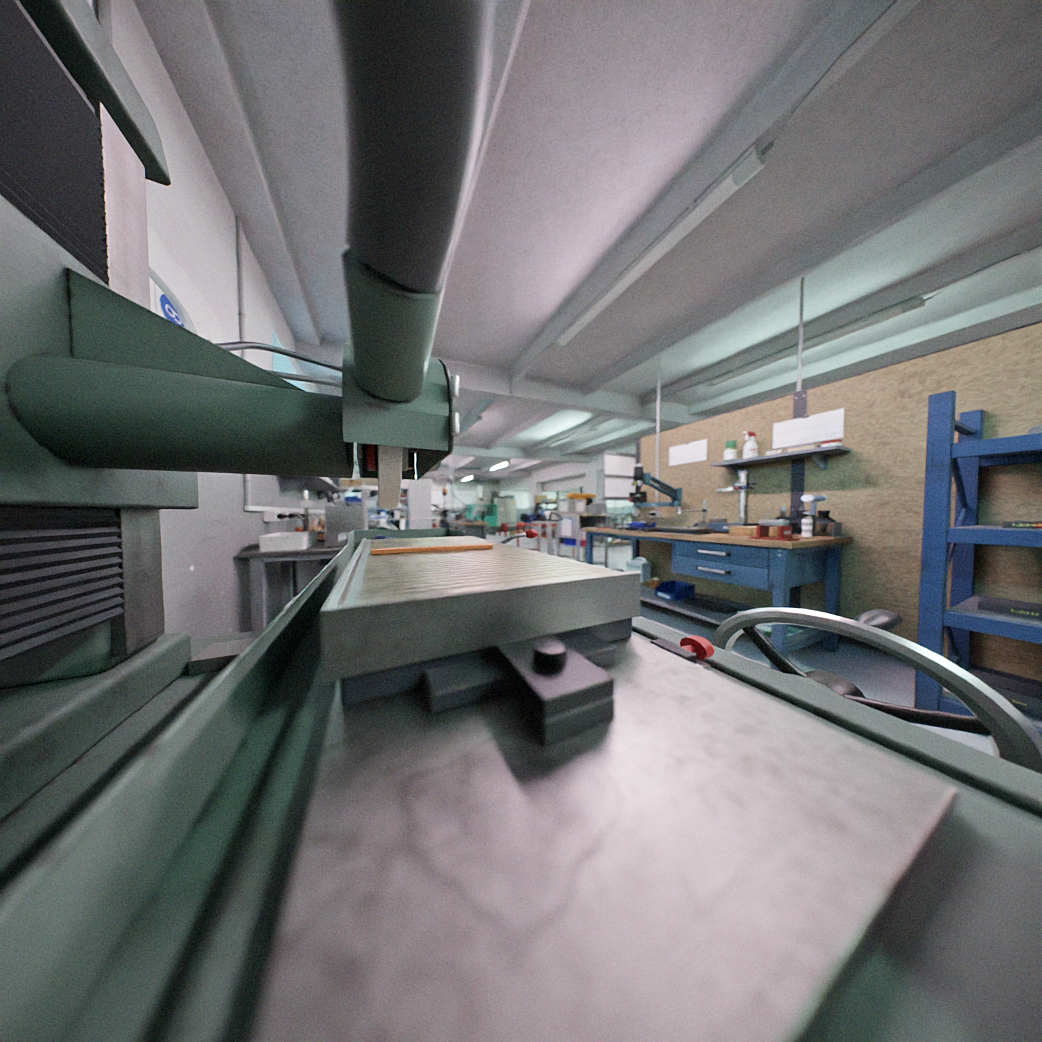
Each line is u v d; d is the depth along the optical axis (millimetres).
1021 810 145
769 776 101
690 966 59
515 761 108
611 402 3453
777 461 1805
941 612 1018
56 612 230
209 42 794
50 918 59
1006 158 1087
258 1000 60
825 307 2047
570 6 795
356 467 7816
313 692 164
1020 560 1127
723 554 1490
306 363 2207
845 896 70
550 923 65
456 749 113
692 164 1170
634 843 81
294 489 2077
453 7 74
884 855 78
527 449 6423
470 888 71
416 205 112
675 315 2092
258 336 1479
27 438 193
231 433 230
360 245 127
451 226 125
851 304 2021
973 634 1219
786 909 67
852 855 78
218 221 1113
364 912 67
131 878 78
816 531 1650
